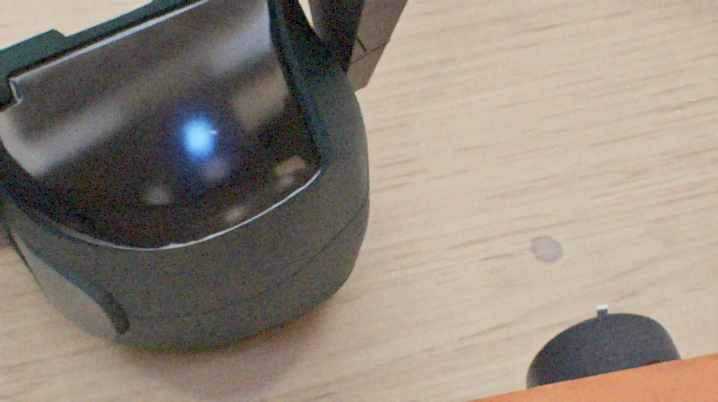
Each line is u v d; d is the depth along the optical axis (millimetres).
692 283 392
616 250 398
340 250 367
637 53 435
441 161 414
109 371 377
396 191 408
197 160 355
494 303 389
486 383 376
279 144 355
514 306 388
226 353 380
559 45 437
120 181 355
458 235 400
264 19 374
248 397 374
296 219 350
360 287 391
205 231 346
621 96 427
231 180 351
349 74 385
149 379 376
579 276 393
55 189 356
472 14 443
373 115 422
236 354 380
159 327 360
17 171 360
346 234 365
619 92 427
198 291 352
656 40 438
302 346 382
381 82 429
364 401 373
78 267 352
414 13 443
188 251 345
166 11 380
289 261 355
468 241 399
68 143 362
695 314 387
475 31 440
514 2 446
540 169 412
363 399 373
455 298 390
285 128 357
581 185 410
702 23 442
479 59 434
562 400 283
